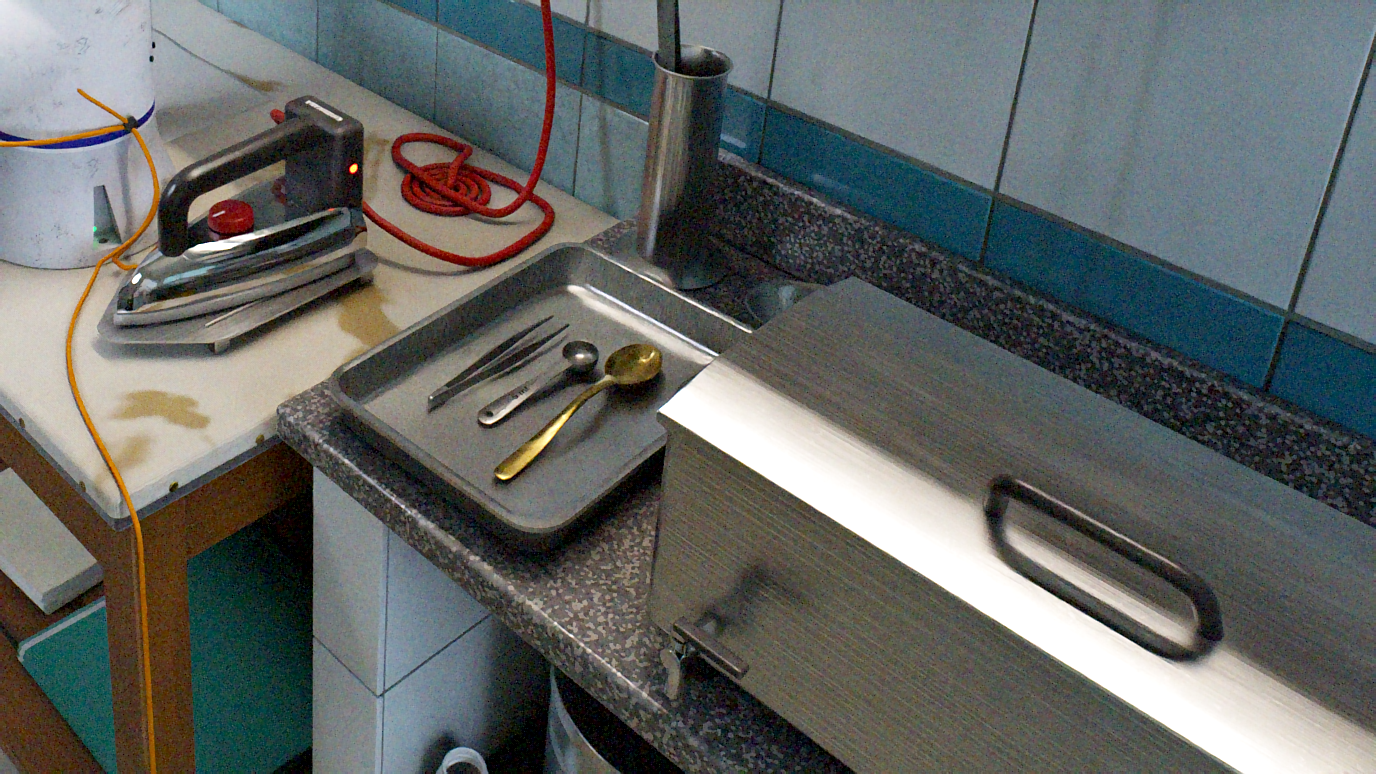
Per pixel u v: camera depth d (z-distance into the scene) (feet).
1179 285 3.241
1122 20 3.193
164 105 5.157
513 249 4.274
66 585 5.594
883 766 2.345
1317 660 2.006
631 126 4.400
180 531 3.636
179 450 3.460
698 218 3.908
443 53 4.987
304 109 4.111
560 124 4.632
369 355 3.424
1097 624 2.078
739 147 4.101
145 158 4.277
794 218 3.926
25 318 3.945
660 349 3.653
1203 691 1.973
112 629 3.763
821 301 2.797
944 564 2.193
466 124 4.987
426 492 3.157
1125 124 3.245
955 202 3.619
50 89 4.018
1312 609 2.093
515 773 4.031
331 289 4.008
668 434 2.548
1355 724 1.910
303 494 6.197
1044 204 3.439
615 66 4.388
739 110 4.068
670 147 3.829
